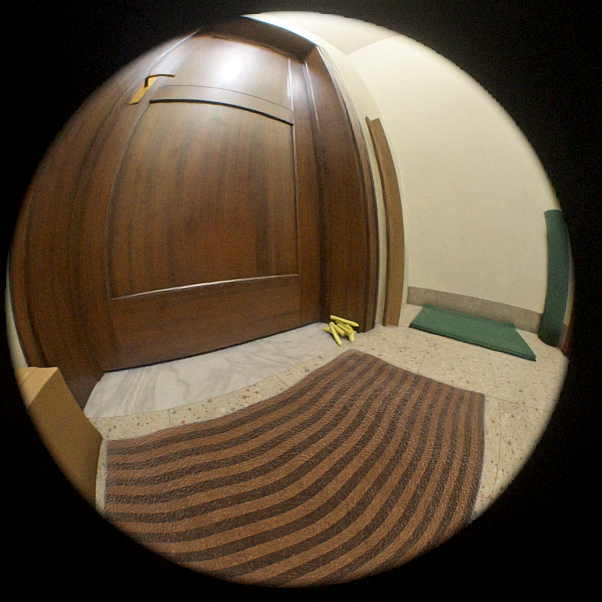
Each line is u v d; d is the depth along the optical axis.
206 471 0.112
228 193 0.392
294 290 0.585
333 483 0.106
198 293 0.395
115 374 0.242
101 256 0.207
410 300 0.895
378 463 0.120
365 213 0.464
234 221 0.424
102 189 0.153
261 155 0.415
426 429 0.142
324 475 0.120
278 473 0.126
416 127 0.452
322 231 0.600
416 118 0.402
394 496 0.063
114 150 0.123
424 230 0.733
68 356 0.097
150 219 0.282
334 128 0.416
